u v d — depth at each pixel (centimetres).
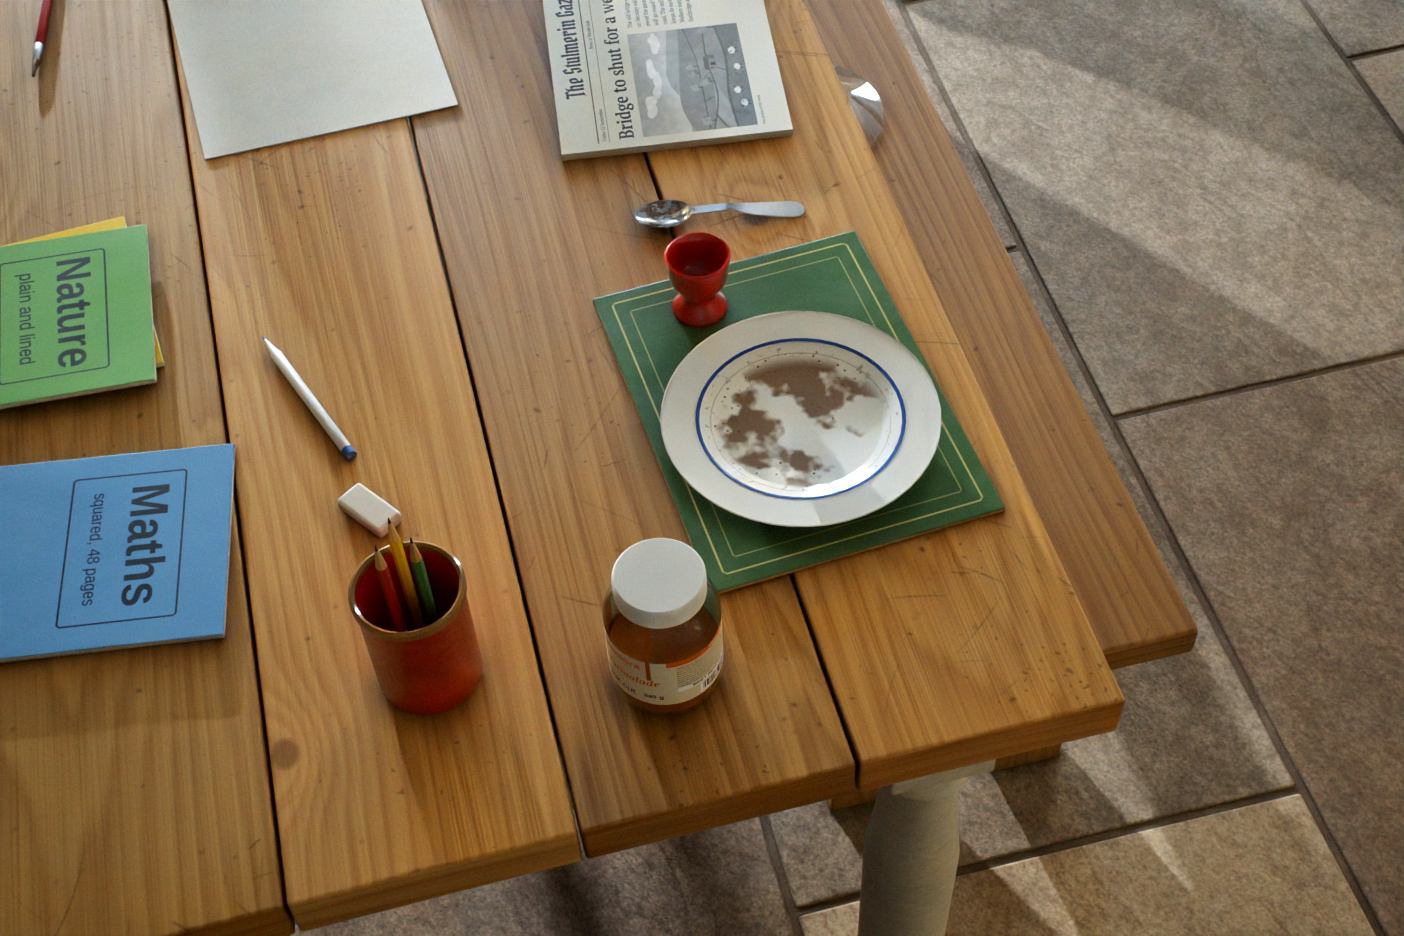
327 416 133.5
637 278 142.0
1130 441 225.9
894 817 142.7
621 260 143.3
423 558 115.4
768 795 115.9
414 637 110.9
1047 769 199.0
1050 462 167.6
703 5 160.5
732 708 118.5
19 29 161.7
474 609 123.7
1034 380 173.6
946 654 120.5
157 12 162.8
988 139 259.4
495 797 115.1
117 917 111.2
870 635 121.5
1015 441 169.2
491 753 117.0
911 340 136.6
